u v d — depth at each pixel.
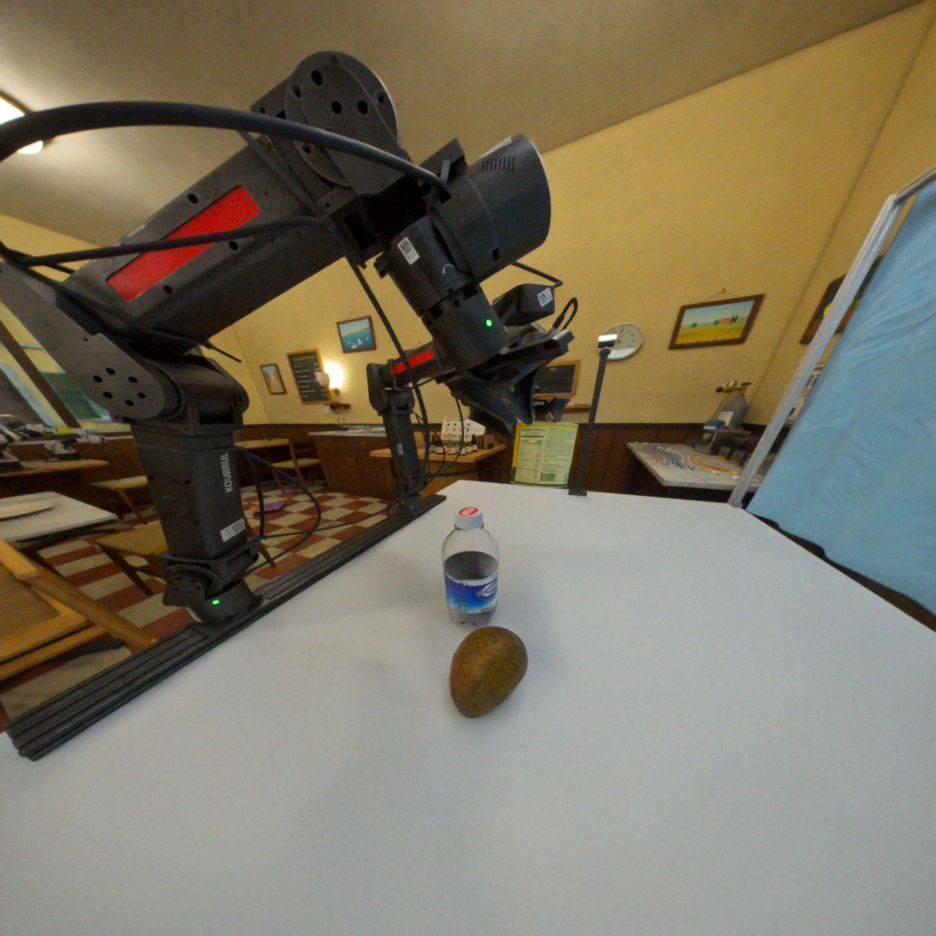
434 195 0.153
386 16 0.930
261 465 3.488
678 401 1.694
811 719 0.237
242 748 0.224
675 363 1.616
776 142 1.150
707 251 1.366
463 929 0.144
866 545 0.431
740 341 1.453
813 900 0.150
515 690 0.266
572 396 1.925
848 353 0.515
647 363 1.669
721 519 0.662
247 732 0.235
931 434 0.380
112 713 0.253
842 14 0.947
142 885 0.159
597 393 0.727
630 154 1.322
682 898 0.151
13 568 0.513
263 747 0.224
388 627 0.348
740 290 1.381
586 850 0.169
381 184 0.146
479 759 0.214
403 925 0.145
